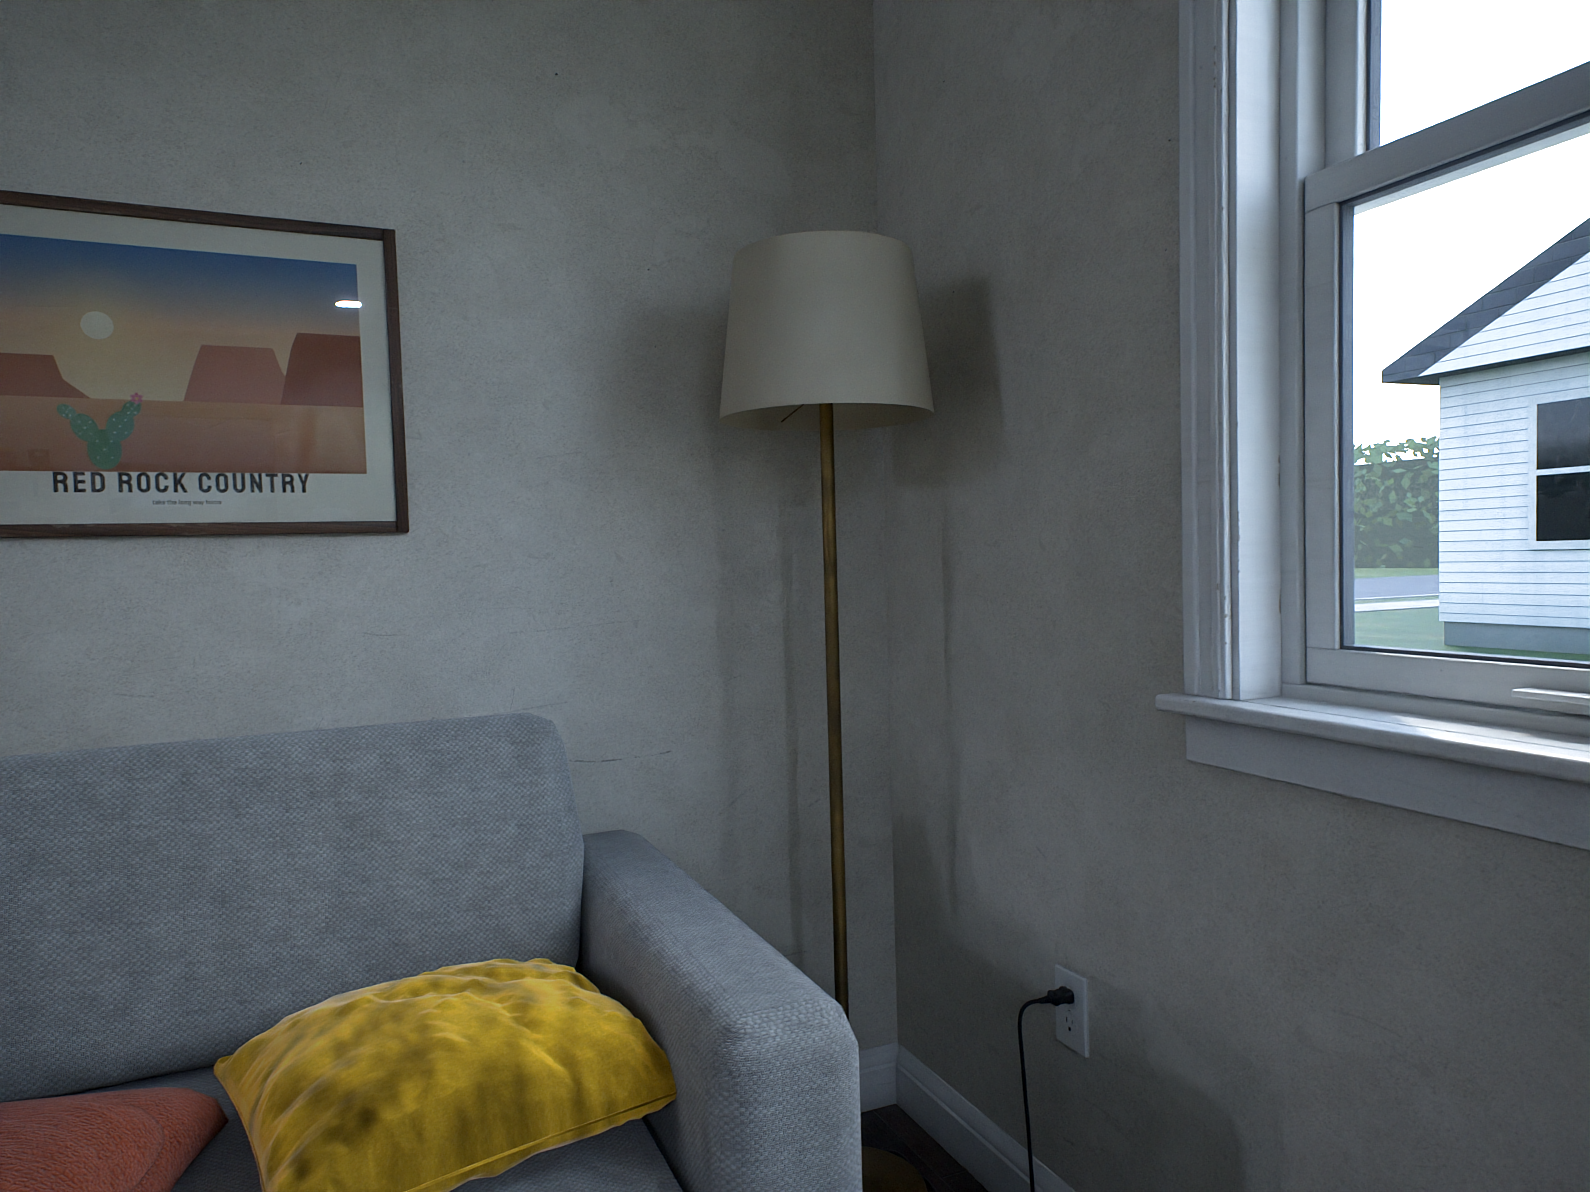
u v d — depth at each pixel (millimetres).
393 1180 970
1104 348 1451
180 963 1291
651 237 1845
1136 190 1384
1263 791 1235
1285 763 1189
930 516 1885
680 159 1862
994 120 1663
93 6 1521
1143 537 1397
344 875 1366
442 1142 1004
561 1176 1082
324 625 1656
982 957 1792
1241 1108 1289
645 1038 1154
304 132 1628
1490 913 1002
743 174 1908
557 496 1792
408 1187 976
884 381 1554
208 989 1302
